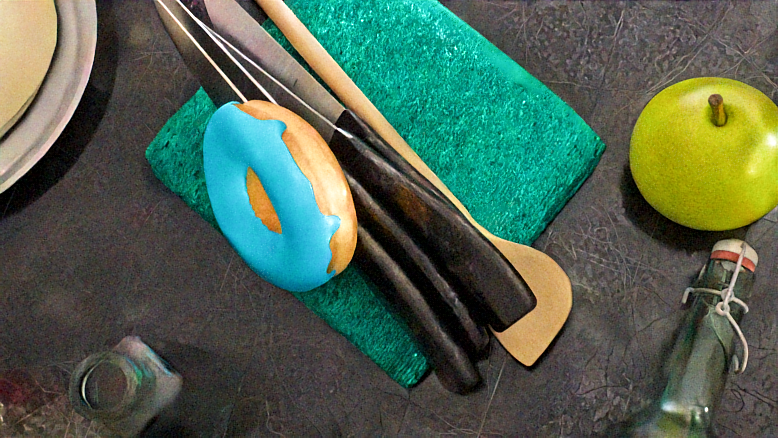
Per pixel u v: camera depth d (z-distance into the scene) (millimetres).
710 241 545
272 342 530
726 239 518
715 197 484
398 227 497
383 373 526
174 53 572
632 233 546
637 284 538
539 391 524
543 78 569
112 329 531
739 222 504
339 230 465
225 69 525
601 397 523
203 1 580
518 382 525
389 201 505
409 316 493
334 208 460
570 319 533
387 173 503
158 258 541
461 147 544
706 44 574
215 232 545
